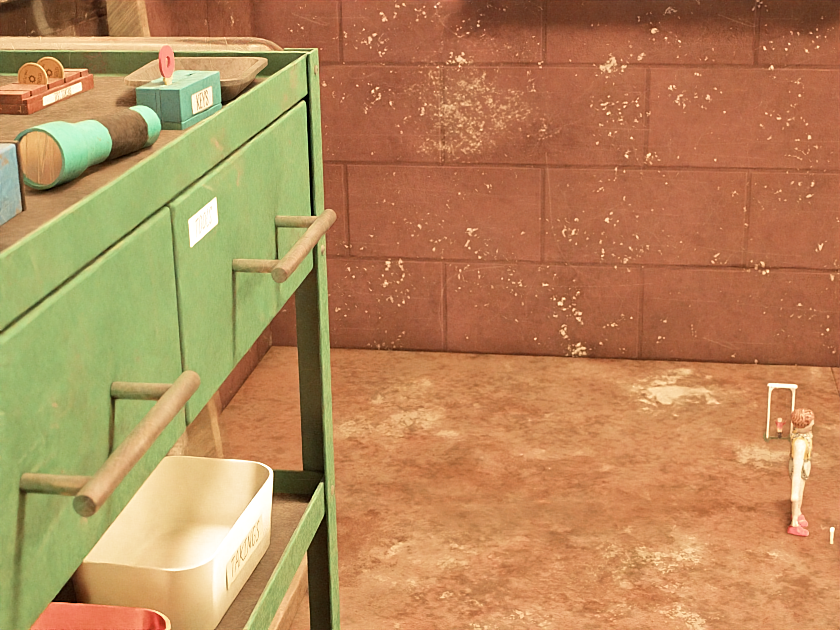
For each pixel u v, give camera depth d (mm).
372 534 2310
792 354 2978
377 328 3105
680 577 2161
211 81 1087
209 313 975
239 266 1022
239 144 1032
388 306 3086
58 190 872
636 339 3021
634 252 2964
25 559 696
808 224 2889
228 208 1010
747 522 2326
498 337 3068
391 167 2989
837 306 2931
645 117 2874
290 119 1174
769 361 2990
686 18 2802
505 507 2393
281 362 3059
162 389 794
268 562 1244
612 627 2031
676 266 2959
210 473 1283
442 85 2919
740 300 2960
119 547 1218
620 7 2816
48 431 718
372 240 3045
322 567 1399
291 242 1191
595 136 2902
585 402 2818
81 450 761
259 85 1082
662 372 2964
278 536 1289
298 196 1209
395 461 2574
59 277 725
